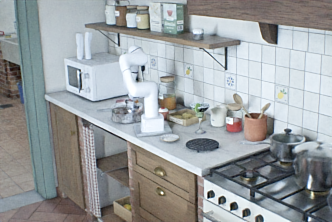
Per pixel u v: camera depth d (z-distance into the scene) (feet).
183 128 9.779
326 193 7.126
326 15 5.575
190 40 9.425
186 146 8.696
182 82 11.166
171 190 8.768
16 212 12.784
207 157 8.301
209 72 10.335
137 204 9.904
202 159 8.225
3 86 24.456
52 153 13.308
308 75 8.234
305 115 8.457
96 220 12.255
